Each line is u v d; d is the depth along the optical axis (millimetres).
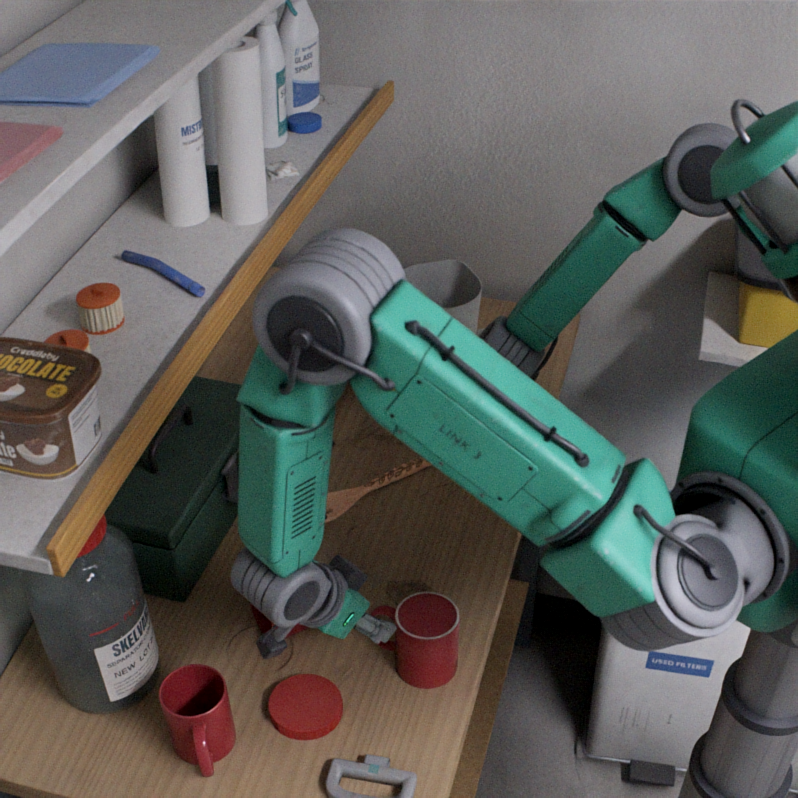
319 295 815
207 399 1607
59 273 1336
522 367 1357
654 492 922
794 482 931
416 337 849
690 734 2382
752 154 897
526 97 1805
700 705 2304
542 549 2570
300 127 1634
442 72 1795
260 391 917
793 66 1678
